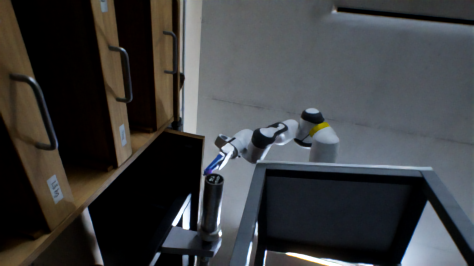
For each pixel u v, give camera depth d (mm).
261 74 2267
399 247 819
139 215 990
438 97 1998
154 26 602
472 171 2223
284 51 2118
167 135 870
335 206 839
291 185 841
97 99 502
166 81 733
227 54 2254
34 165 370
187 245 751
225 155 1095
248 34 2123
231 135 2680
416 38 1840
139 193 969
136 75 670
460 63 1849
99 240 1173
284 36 2060
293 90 2266
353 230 871
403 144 2259
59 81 503
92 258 1383
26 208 412
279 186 857
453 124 2069
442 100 2001
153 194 970
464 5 1682
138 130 740
